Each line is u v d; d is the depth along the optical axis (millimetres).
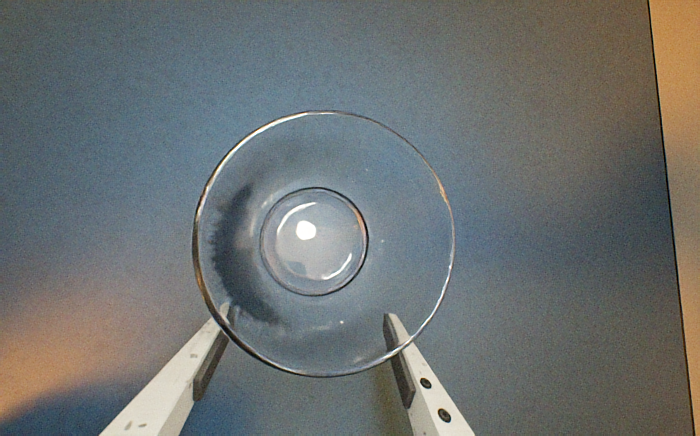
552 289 205
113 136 144
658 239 243
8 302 124
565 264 211
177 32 160
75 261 132
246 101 165
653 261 237
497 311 190
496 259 195
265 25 175
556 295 205
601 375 205
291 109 171
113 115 145
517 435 180
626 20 276
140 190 144
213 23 166
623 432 203
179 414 56
